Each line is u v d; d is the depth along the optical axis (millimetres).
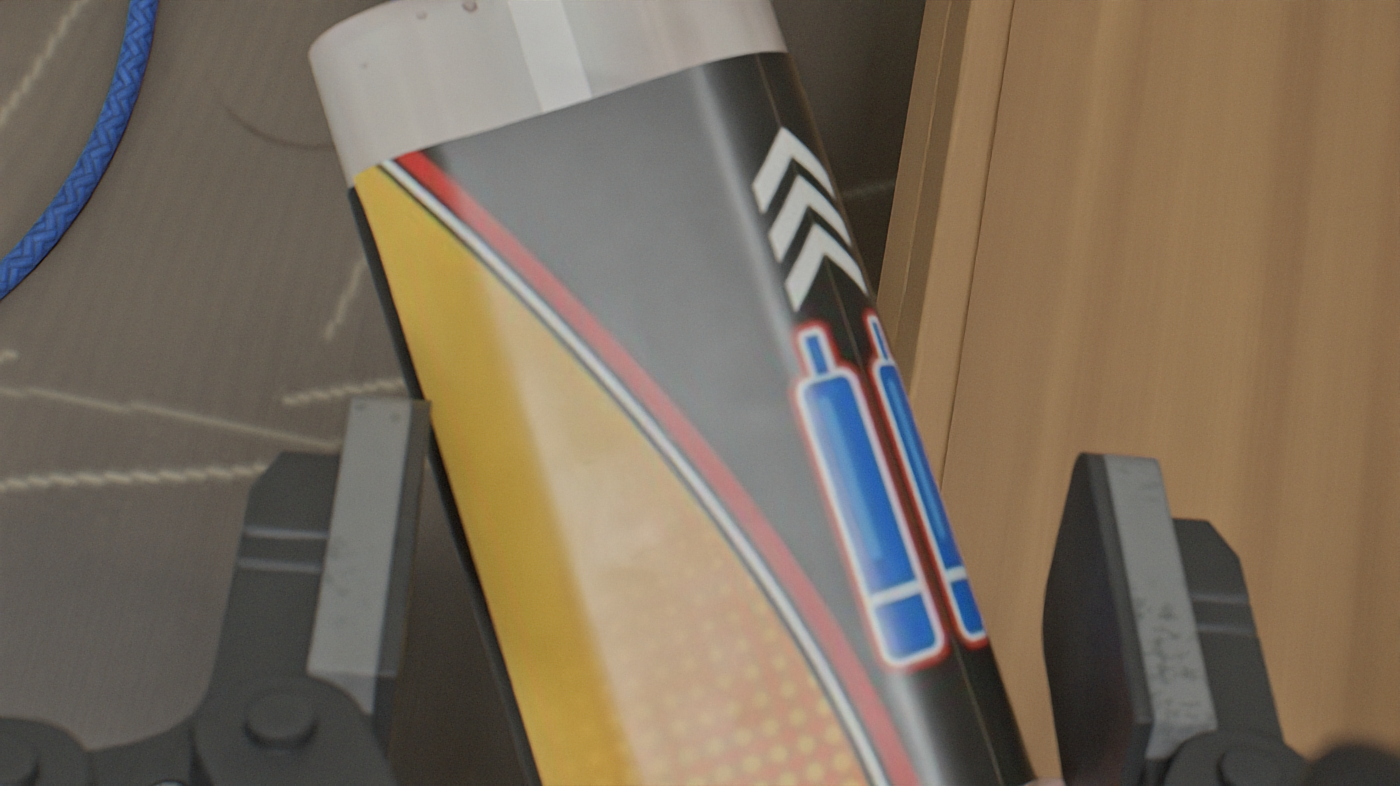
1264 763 231
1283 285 407
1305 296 408
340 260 597
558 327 258
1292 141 416
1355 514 399
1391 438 405
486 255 259
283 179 599
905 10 660
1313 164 416
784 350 260
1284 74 419
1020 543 381
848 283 266
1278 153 415
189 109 597
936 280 377
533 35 270
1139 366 396
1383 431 405
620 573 254
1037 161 401
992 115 388
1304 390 403
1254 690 248
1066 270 397
